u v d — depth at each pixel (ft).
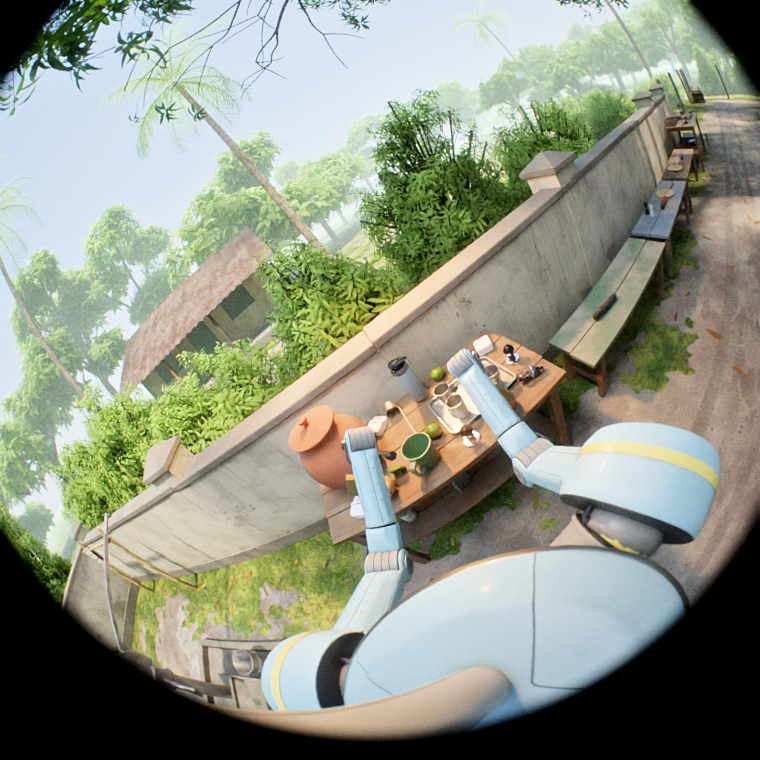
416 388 3.989
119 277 35.172
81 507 5.870
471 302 4.784
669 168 5.127
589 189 5.098
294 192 40.627
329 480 2.956
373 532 1.665
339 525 2.856
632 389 3.727
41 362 16.731
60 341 20.983
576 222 5.138
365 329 4.940
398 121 9.841
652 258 3.958
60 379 19.805
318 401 4.463
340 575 3.961
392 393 4.795
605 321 4.002
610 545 0.384
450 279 4.541
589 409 4.209
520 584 0.355
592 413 4.092
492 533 3.464
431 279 5.005
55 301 26.100
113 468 6.848
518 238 4.771
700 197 4.630
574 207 5.035
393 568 1.359
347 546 4.637
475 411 3.339
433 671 0.187
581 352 3.953
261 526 4.871
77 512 5.379
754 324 1.550
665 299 4.300
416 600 0.470
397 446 3.625
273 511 4.828
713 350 2.459
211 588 4.178
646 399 3.322
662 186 5.022
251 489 4.551
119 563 3.944
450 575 0.538
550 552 0.427
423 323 4.622
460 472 2.759
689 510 0.207
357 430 2.259
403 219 11.794
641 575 0.164
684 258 4.340
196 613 3.128
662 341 3.766
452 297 4.657
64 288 24.868
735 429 1.179
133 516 3.830
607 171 5.205
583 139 9.080
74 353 22.832
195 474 4.088
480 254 4.606
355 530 2.684
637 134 5.481
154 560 4.345
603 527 0.447
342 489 3.418
